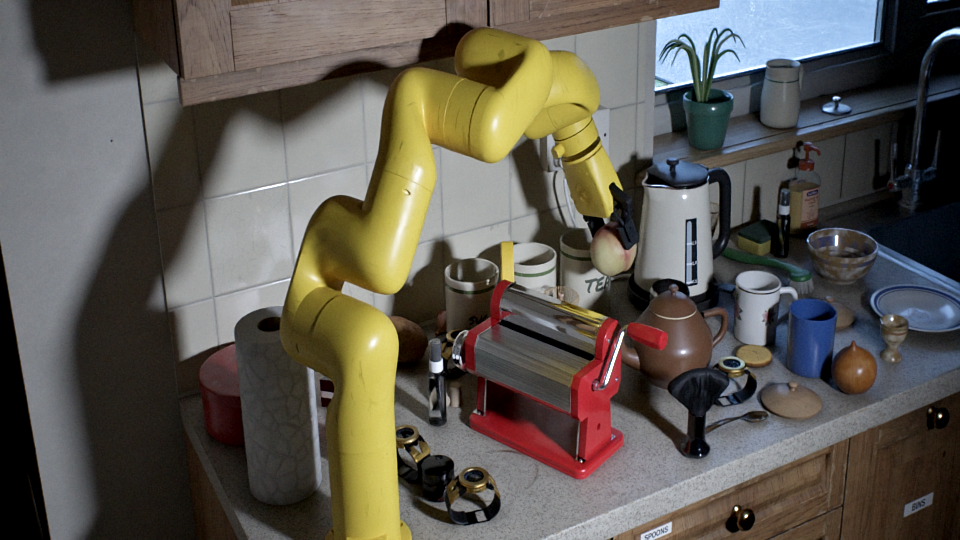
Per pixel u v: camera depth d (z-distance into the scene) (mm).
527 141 2136
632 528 1652
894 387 1888
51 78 1699
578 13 1765
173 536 2016
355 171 1979
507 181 2140
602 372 1686
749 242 2363
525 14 1694
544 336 1767
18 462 413
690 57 2351
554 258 2048
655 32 2220
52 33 1682
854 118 2526
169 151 1809
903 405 1884
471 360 1777
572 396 1651
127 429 1916
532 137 1833
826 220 2496
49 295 1789
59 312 1804
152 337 1892
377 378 1432
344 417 1447
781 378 1925
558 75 1704
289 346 1485
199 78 1505
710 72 2391
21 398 407
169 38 1506
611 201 1916
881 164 2632
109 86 1744
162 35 1544
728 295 2202
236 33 1490
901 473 2005
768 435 1776
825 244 2299
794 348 1920
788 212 2309
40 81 1693
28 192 1729
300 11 1524
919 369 1936
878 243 2384
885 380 1908
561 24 1756
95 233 1797
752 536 1852
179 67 1486
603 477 1693
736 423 1808
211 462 1761
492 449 1767
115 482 1933
